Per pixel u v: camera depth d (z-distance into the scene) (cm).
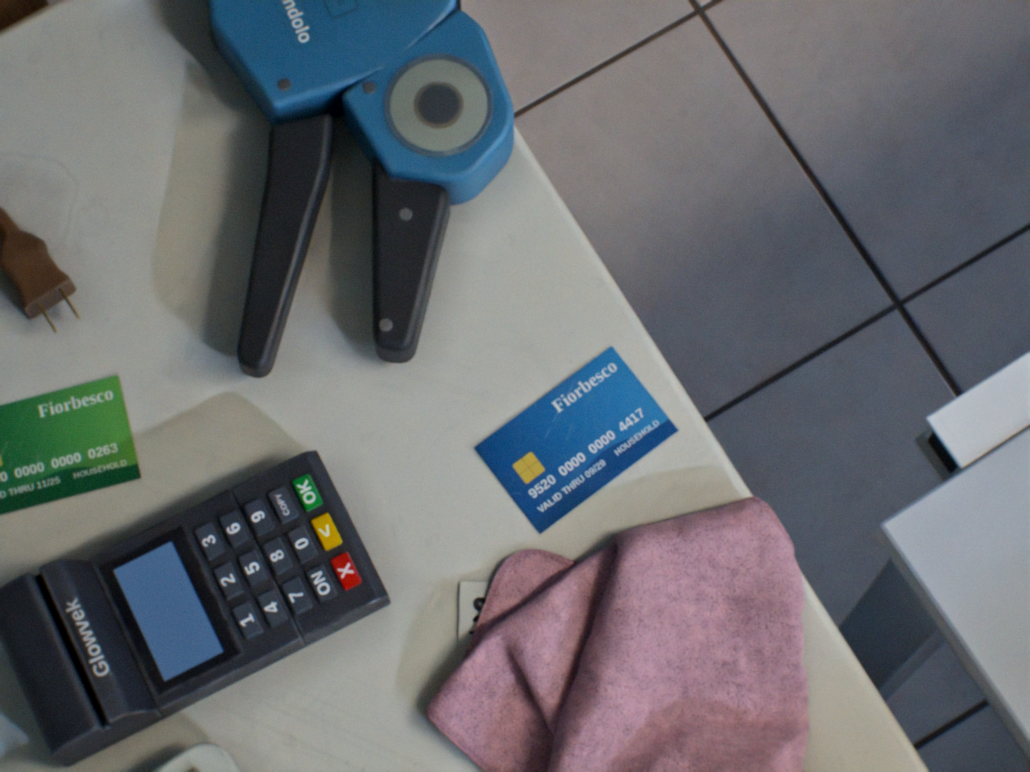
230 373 112.7
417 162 111.7
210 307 113.6
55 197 115.3
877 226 193.4
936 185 194.4
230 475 111.2
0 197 115.3
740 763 104.0
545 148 195.5
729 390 189.4
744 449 188.0
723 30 198.5
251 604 106.8
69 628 104.1
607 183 194.6
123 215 115.0
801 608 108.2
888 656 126.7
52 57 117.5
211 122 116.4
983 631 108.3
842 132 195.8
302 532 107.5
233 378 112.6
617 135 195.8
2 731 107.8
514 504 110.7
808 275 192.2
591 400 112.1
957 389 189.5
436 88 112.7
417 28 113.7
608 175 194.8
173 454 111.5
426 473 111.2
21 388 112.5
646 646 106.6
